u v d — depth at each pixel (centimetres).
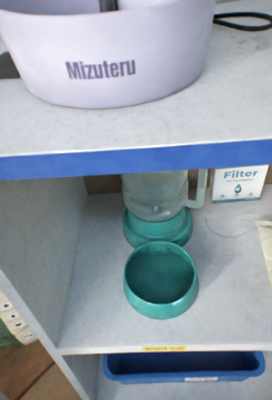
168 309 51.7
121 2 37.9
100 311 55.6
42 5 34.8
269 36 36.5
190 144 21.9
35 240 44.9
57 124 25.4
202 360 80.6
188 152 22.2
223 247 63.6
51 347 51.1
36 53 24.1
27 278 41.7
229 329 51.6
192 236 66.3
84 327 53.8
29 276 42.4
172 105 26.3
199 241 65.2
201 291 56.8
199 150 22.1
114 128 24.2
